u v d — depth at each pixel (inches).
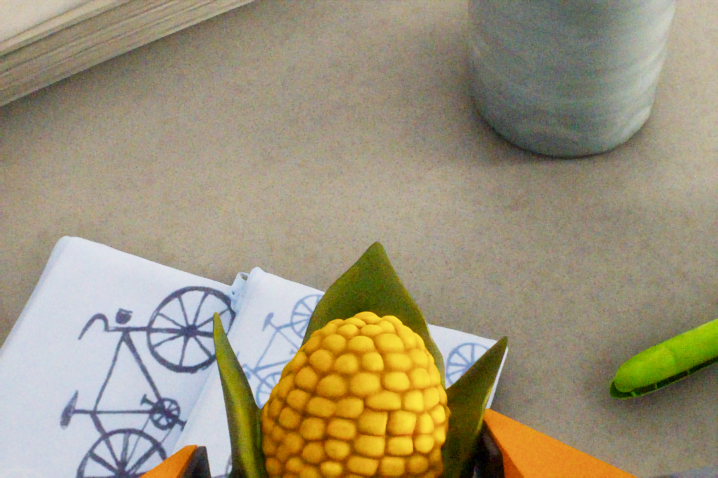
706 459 12.14
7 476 12.69
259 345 13.09
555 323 13.54
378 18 17.22
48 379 13.53
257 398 12.76
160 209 15.47
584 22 12.20
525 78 13.67
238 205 15.33
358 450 6.60
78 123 16.74
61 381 13.50
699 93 15.47
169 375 13.47
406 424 6.70
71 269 14.53
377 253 8.21
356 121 15.97
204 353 13.58
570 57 12.84
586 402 12.83
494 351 7.45
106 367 13.63
